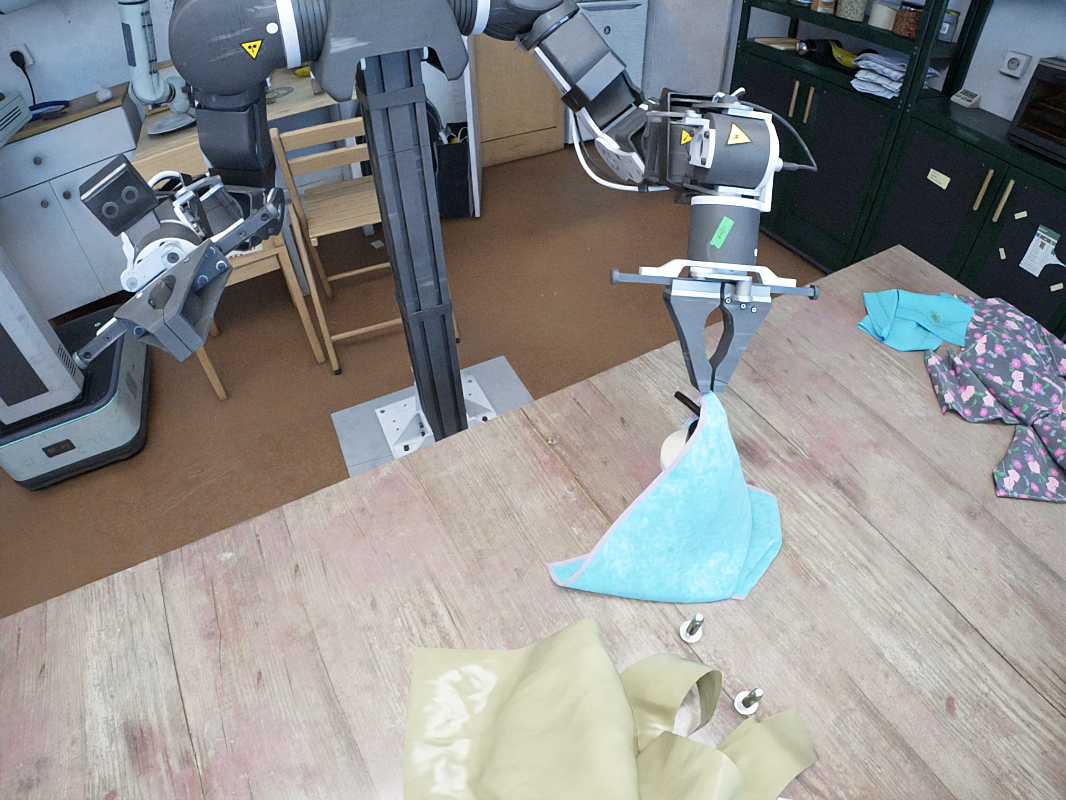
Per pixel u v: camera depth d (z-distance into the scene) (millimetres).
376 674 459
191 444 1593
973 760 370
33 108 1555
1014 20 1380
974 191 1458
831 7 1693
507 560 542
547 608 505
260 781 385
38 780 365
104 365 1472
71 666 438
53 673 431
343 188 1800
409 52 518
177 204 415
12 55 1491
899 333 767
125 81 1795
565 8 525
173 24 391
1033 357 718
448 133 2475
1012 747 373
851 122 1766
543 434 657
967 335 773
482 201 2652
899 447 627
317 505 588
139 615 485
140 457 1553
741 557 509
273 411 1690
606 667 394
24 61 1526
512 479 612
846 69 1695
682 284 436
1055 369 708
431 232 676
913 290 865
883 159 1712
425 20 482
